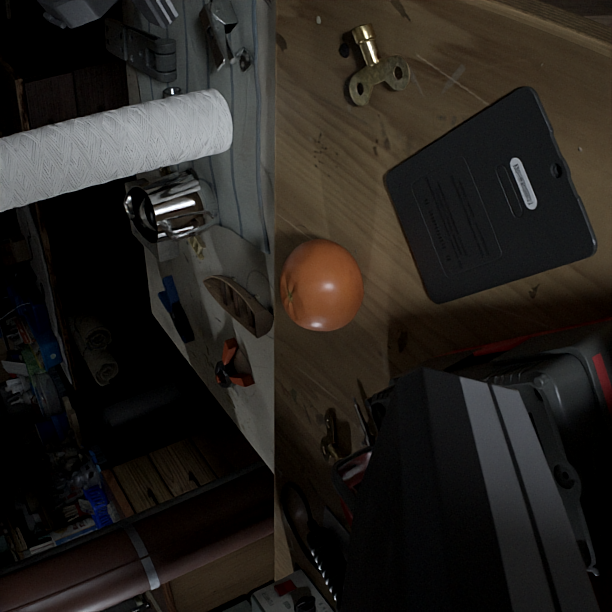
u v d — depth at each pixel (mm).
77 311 2386
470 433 60
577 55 287
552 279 346
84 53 2032
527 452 59
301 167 526
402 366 492
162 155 622
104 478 2161
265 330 700
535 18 300
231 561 2057
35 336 2467
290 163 538
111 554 840
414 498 51
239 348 810
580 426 273
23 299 2459
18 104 1861
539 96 315
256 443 863
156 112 612
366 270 494
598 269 318
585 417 275
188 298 913
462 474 53
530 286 362
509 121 333
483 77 342
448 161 382
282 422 715
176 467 2206
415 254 435
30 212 2159
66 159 574
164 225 697
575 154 308
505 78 329
